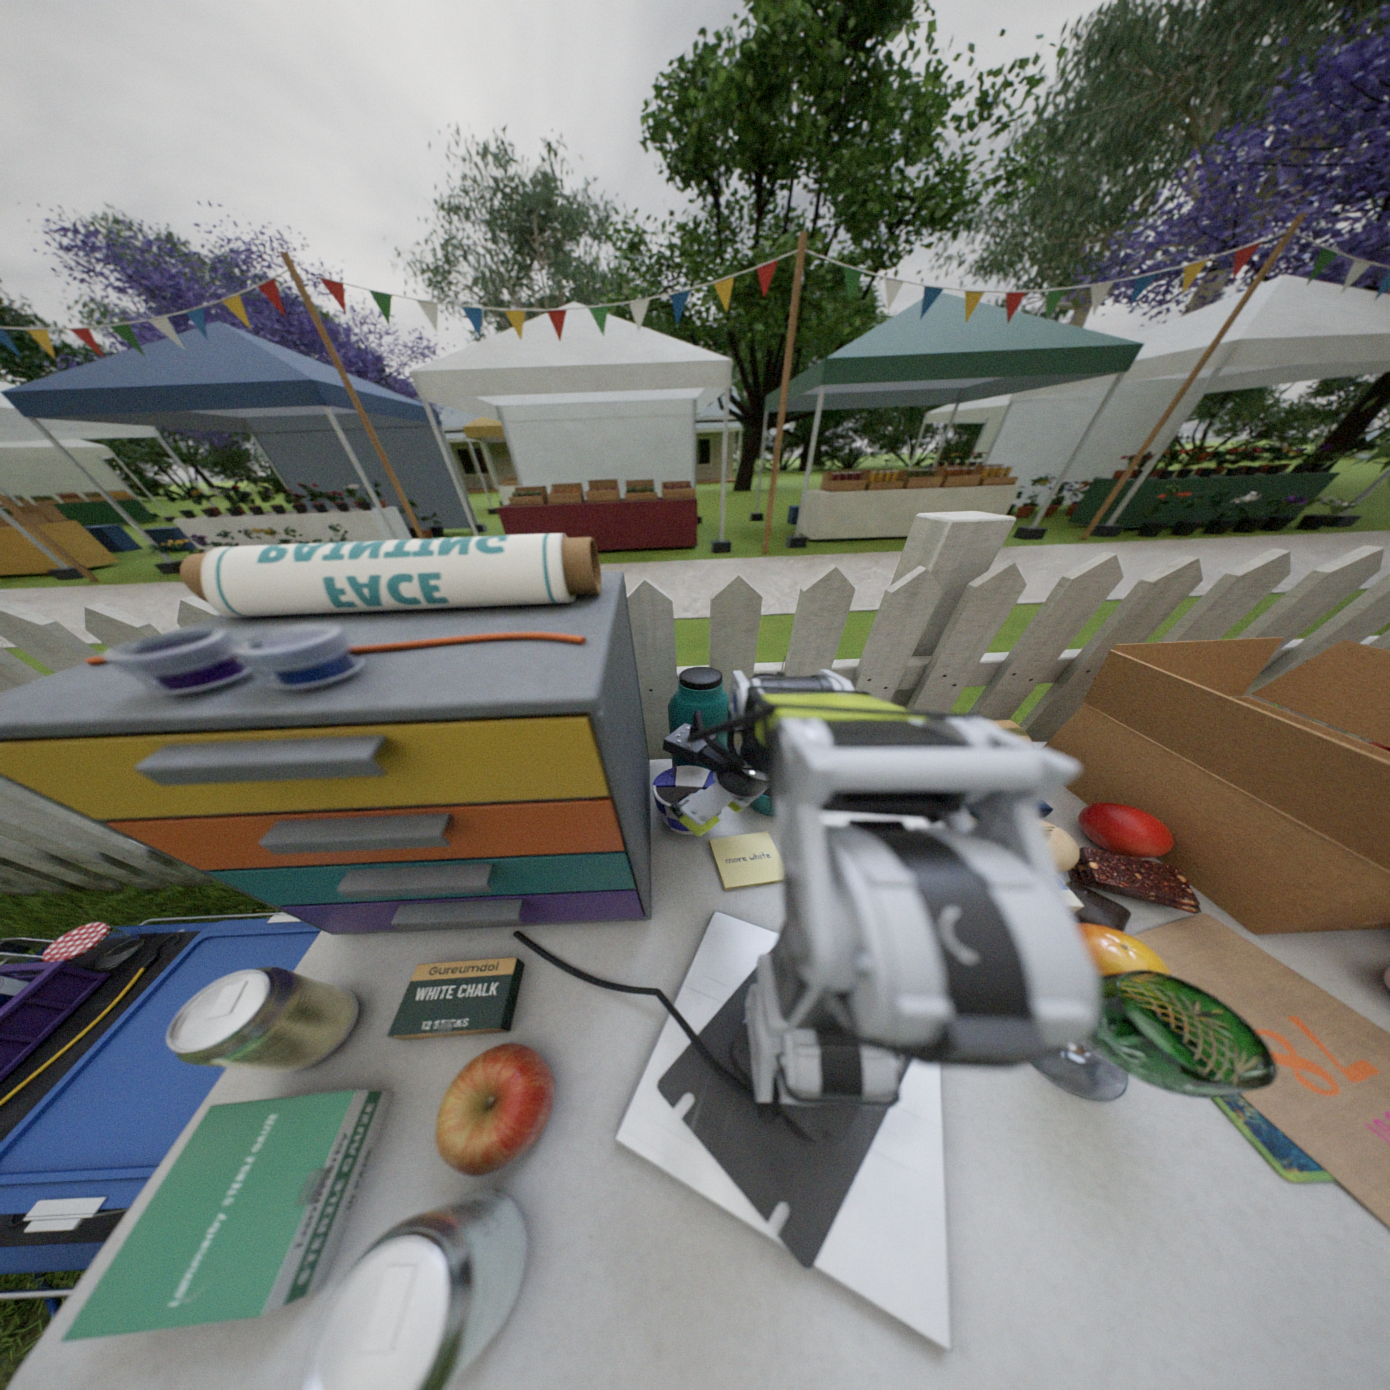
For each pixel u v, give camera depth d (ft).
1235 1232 0.840
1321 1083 1.019
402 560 0.997
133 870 3.525
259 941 2.379
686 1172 0.911
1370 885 1.106
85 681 0.775
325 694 0.695
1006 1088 1.040
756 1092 0.857
